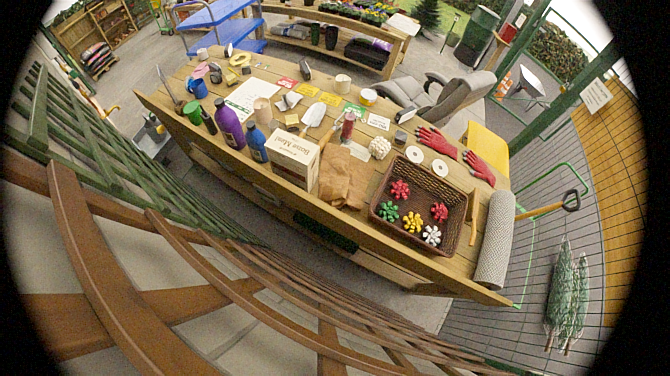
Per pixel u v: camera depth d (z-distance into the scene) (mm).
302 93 968
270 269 486
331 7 1652
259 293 512
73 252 53
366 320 443
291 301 325
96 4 1930
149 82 2238
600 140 417
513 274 1201
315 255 1449
